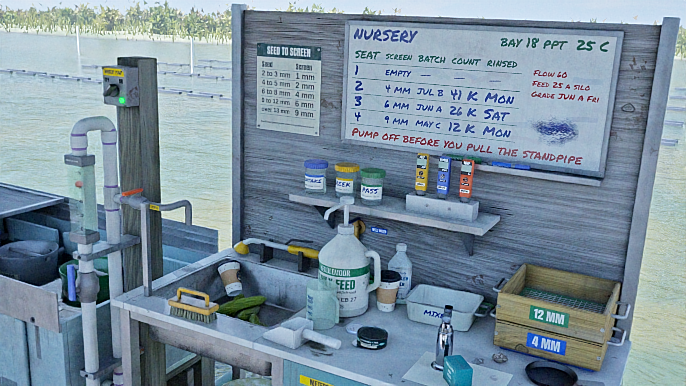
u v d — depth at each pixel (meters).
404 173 2.203
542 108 1.945
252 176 2.499
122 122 2.169
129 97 2.075
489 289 2.145
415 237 2.232
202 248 2.837
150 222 2.248
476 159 2.030
